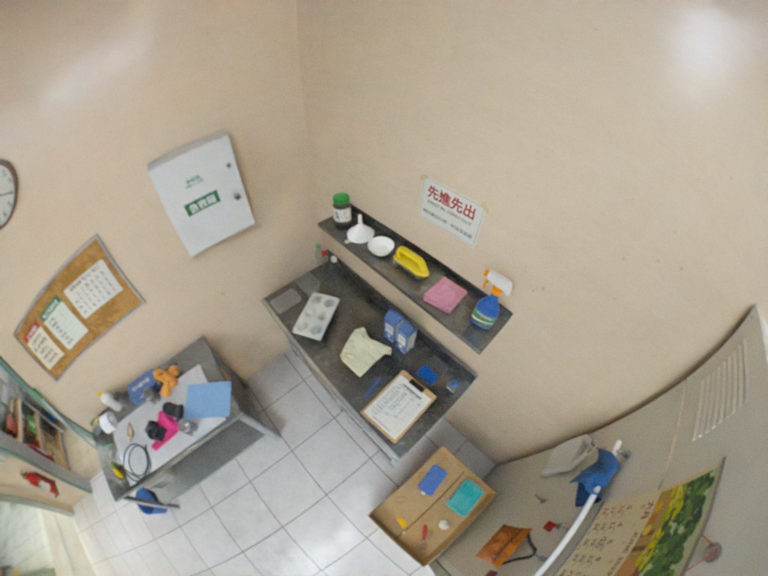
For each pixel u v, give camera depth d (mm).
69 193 517
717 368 291
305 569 1180
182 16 434
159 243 1023
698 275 361
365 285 1646
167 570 800
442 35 524
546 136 522
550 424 1044
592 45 297
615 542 248
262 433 1623
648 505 252
